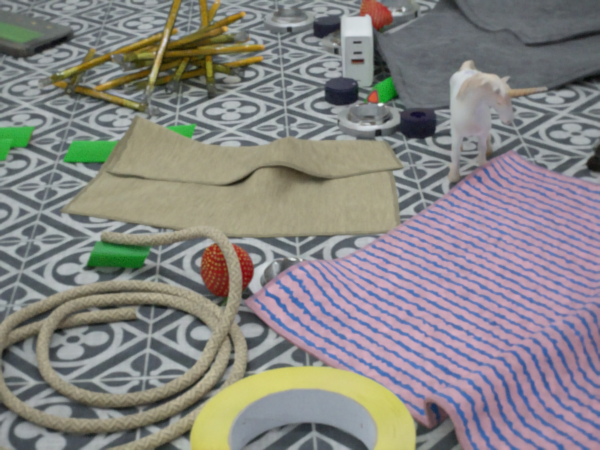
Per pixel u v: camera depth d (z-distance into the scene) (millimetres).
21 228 838
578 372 643
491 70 1055
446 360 667
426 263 765
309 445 608
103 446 613
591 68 1036
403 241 793
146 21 1252
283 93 1047
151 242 763
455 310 713
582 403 624
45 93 1076
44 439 620
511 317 703
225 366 667
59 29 1208
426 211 830
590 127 955
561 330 652
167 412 629
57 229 834
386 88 1018
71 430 621
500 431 603
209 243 806
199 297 729
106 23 1254
